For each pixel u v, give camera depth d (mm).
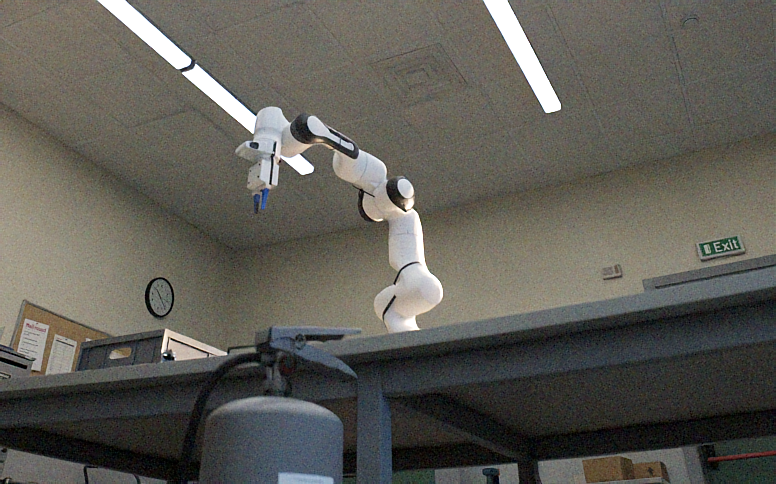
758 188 4806
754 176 4871
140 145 5151
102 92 4630
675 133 5000
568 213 5374
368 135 5008
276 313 6015
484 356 1193
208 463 885
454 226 5766
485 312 5183
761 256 4523
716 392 1535
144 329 5276
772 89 4582
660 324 1093
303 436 888
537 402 1570
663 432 1803
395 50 4262
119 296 5162
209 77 4425
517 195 5677
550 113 4789
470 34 4144
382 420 1204
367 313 5624
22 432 1902
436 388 1201
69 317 4685
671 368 1350
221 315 6165
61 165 5073
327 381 1295
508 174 5451
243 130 4970
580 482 4029
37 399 1582
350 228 6221
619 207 5210
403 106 4746
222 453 876
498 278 5306
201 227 6246
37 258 4611
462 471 4547
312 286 6025
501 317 1160
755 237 4616
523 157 5248
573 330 1136
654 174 5240
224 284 6352
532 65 4258
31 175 4795
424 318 5375
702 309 1066
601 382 1428
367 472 1151
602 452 1841
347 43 4213
